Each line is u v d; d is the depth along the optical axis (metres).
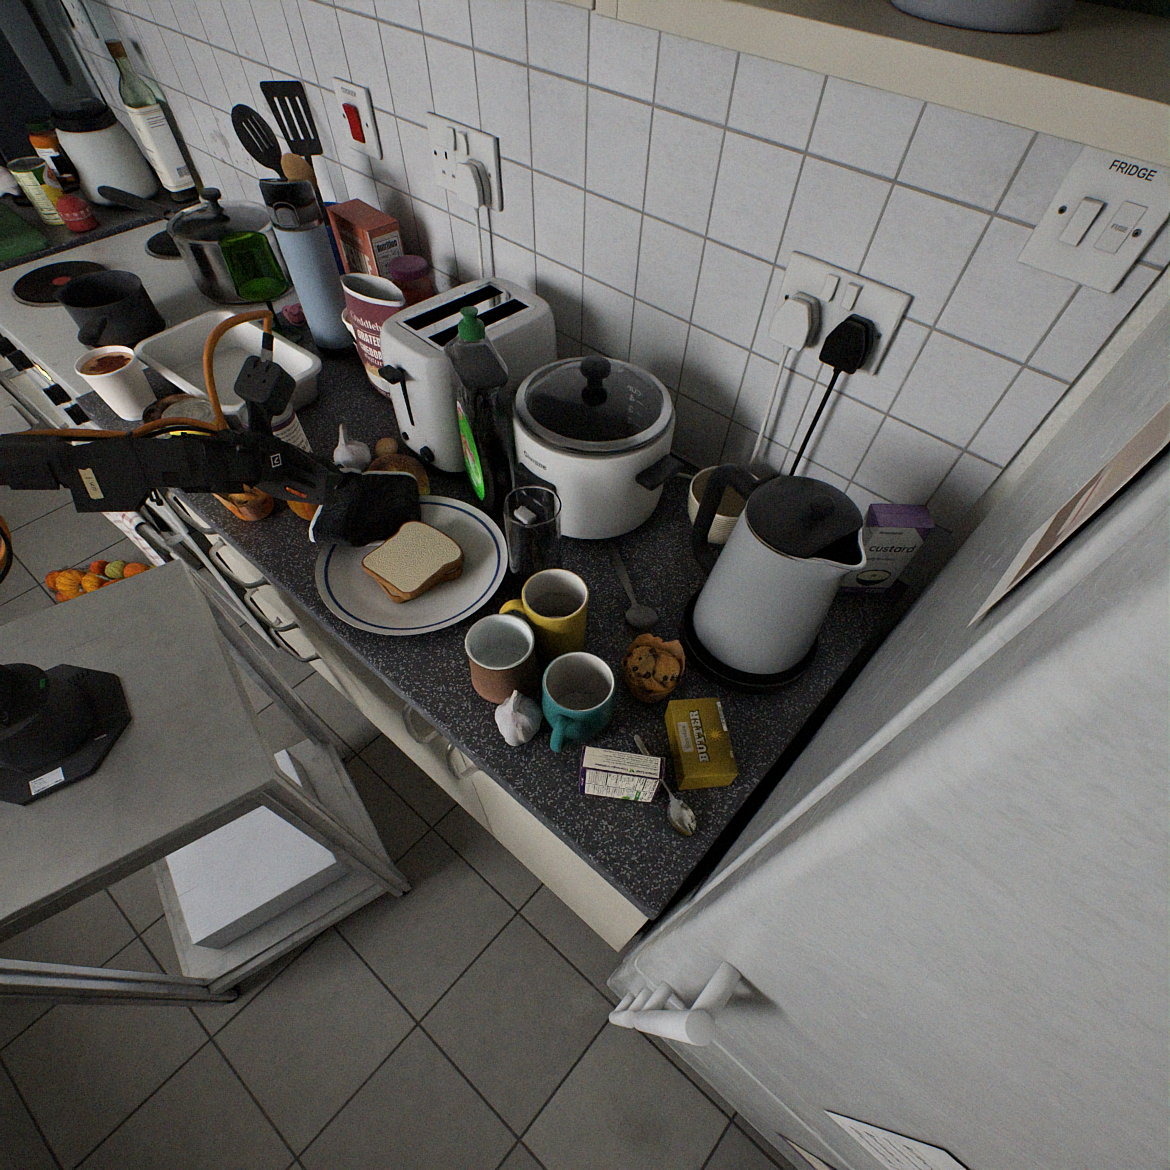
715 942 0.401
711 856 0.924
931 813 0.156
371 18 0.790
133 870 0.726
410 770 1.604
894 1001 0.258
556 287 0.883
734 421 0.829
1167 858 0.116
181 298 1.164
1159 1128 0.182
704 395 0.834
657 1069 1.261
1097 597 0.110
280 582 0.776
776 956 0.329
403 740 1.314
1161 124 0.241
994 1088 0.247
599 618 0.761
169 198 1.384
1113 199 0.451
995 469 0.643
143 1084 1.215
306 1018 1.288
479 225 0.875
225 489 0.608
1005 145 0.477
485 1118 1.206
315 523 0.757
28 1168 1.137
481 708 0.685
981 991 0.200
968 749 0.135
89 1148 1.157
